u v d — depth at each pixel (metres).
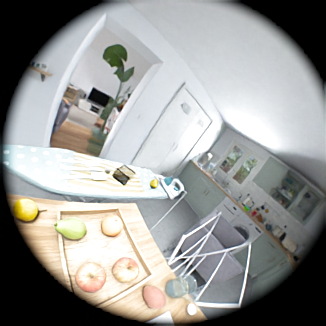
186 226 1.884
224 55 0.819
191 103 1.871
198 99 1.877
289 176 1.730
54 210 0.243
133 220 0.440
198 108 2.028
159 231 1.457
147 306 0.162
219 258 0.781
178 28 0.756
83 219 0.293
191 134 2.359
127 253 0.289
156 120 1.710
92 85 3.569
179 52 1.176
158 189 0.854
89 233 0.269
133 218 0.450
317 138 0.687
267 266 1.138
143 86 1.358
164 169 2.552
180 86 1.558
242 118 1.851
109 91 4.123
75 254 0.188
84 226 0.243
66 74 0.763
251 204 2.151
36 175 0.288
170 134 2.041
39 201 0.221
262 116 1.305
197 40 0.814
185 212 2.286
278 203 1.608
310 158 1.000
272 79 0.676
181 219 1.997
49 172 0.348
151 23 0.808
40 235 0.159
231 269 0.683
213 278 0.735
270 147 1.911
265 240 1.367
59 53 0.566
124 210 0.458
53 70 0.624
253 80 0.869
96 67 3.230
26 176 0.249
